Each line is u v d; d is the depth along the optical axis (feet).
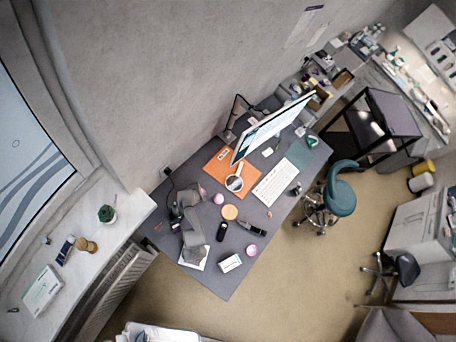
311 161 5.583
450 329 7.558
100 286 2.658
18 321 1.081
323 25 4.236
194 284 5.295
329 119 10.262
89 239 2.213
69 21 0.543
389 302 8.174
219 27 1.851
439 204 7.853
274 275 6.560
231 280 3.707
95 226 2.317
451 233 7.237
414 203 9.304
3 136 0.742
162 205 3.485
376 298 8.232
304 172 5.356
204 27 1.670
